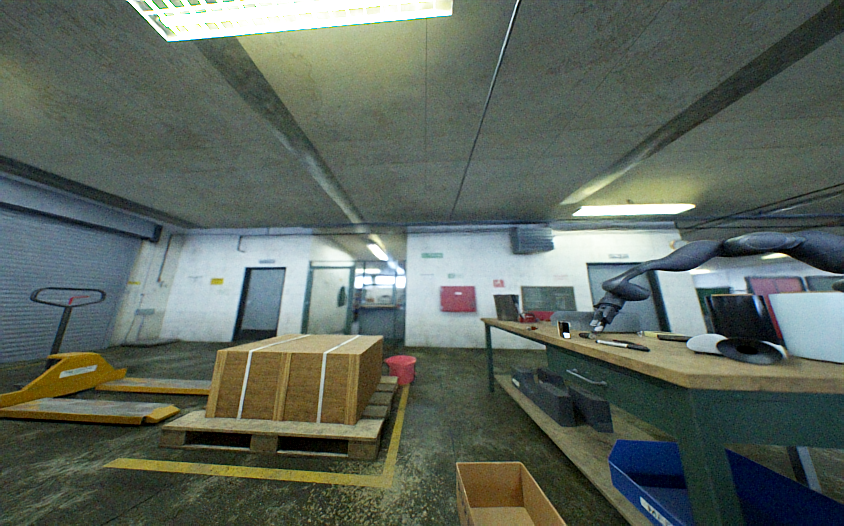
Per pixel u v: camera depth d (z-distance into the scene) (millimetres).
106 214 2950
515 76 1314
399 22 1068
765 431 434
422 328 3441
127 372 2055
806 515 532
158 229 3562
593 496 771
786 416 437
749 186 2516
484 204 3034
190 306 3823
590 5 996
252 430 992
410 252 3739
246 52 1202
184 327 3744
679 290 3281
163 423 1207
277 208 3213
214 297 3827
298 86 1393
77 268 2845
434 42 1150
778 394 413
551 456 972
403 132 1766
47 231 2629
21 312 2444
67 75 1330
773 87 1375
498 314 1608
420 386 1771
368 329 3814
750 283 3510
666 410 463
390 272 9977
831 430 427
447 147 1933
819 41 1130
